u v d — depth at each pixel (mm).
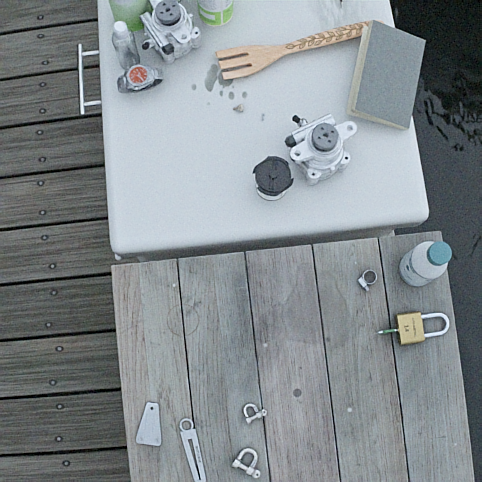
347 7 1273
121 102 1234
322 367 1146
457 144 2955
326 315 1163
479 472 2688
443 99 2995
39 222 1807
